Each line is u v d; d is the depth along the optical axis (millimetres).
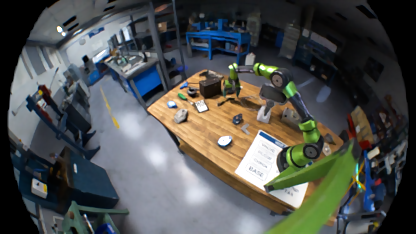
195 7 5675
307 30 2160
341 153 86
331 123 1617
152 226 868
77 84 1841
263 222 871
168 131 1015
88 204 549
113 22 2728
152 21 974
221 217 970
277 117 695
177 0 4224
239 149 576
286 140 586
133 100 2240
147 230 822
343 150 84
